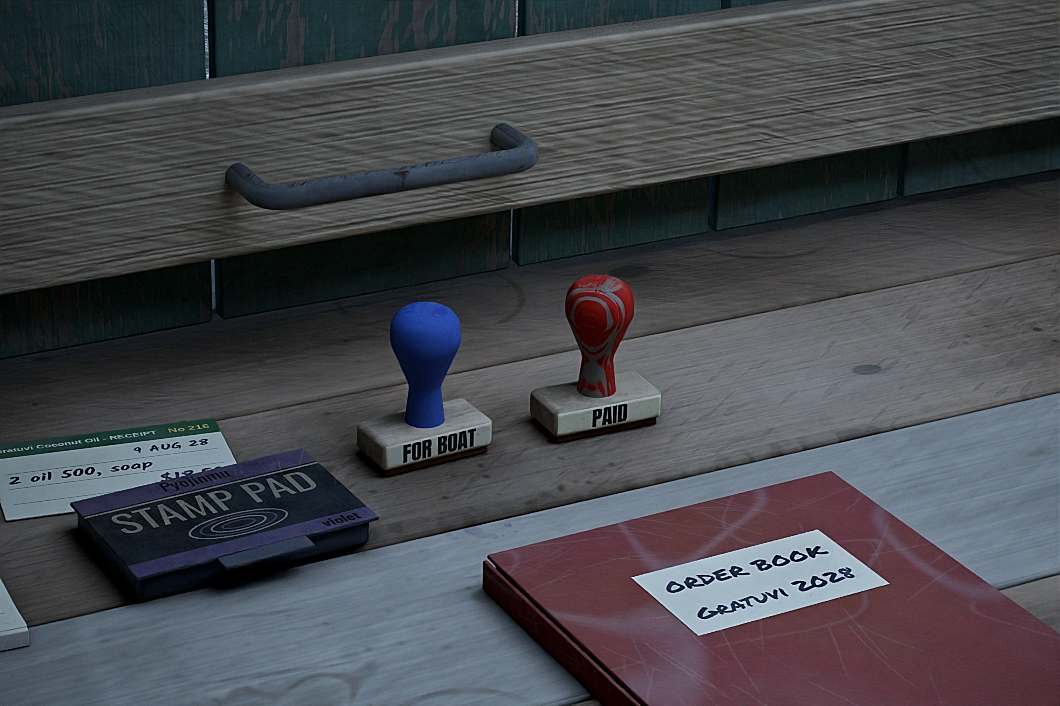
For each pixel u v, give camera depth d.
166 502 1.111
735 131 1.386
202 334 1.311
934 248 1.444
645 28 1.338
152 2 1.219
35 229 1.212
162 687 1.002
